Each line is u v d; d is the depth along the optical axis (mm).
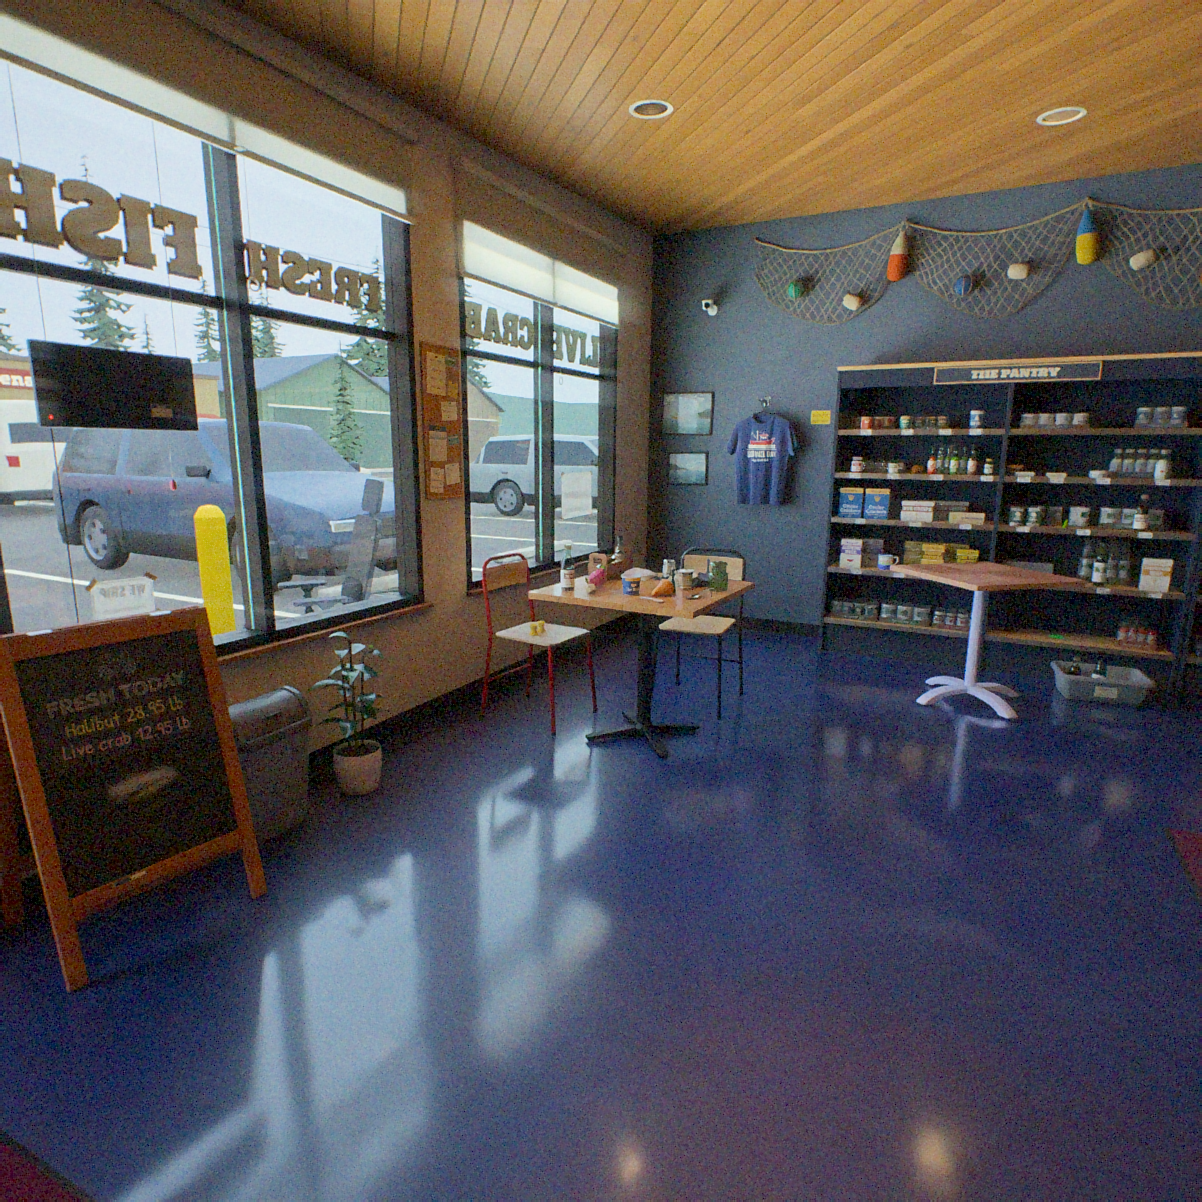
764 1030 1784
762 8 2534
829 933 2146
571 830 2713
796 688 4369
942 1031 1786
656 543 6038
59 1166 1431
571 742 3530
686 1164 1447
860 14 2577
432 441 3604
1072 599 4748
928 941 2115
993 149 3873
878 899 2311
